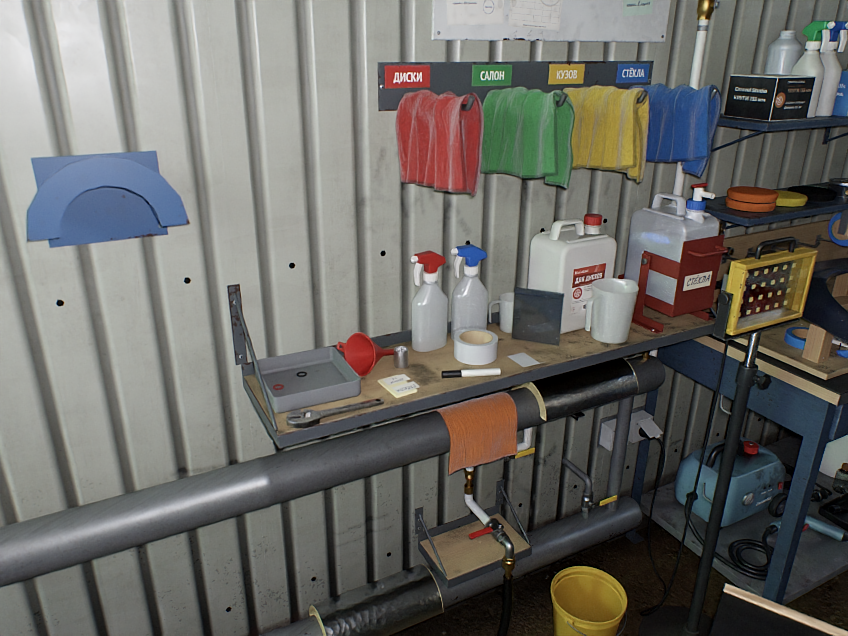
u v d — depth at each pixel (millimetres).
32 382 1302
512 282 1789
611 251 1714
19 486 1357
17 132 1151
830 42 1814
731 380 1918
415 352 1626
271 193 1397
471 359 1561
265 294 1480
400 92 1451
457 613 2112
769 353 1794
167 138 1267
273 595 1765
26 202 1193
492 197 1670
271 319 1507
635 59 1729
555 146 1365
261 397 1414
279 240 1441
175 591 1618
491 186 1661
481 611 2121
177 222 1197
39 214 1091
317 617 1723
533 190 1717
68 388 1337
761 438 2695
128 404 1406
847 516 2282
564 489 2202
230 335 1461
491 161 1519
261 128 1345
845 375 1702
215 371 1475
